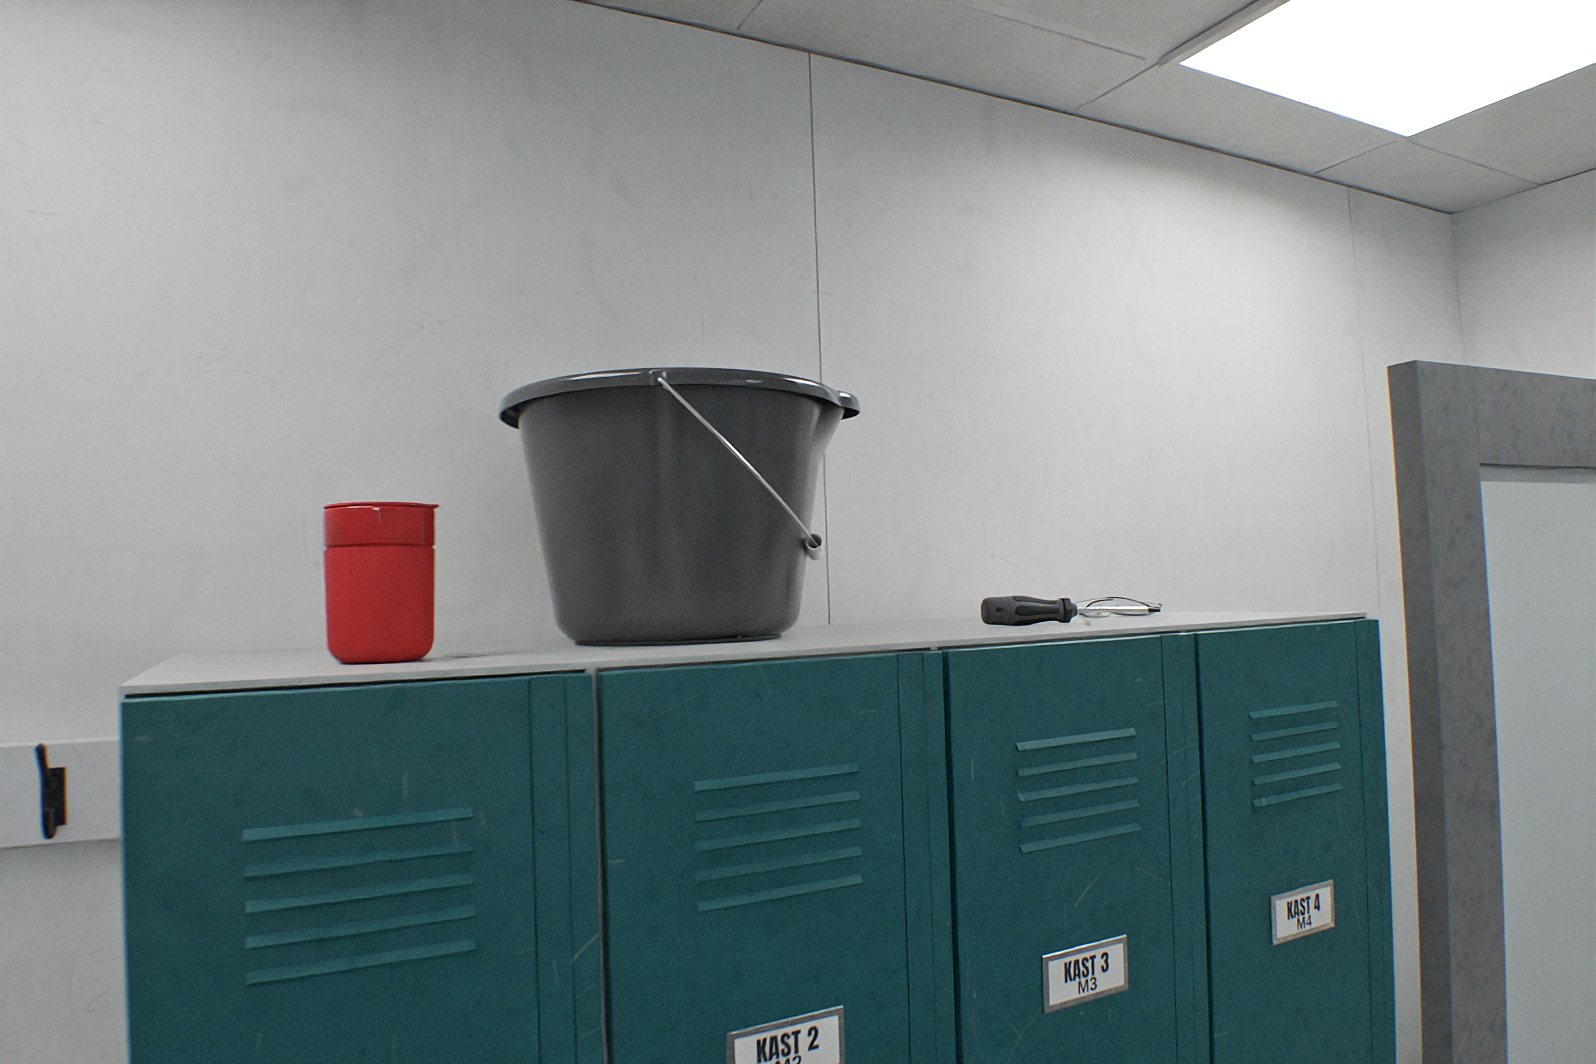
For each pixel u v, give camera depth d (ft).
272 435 3.647
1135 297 5.612
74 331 3.384
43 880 3.228
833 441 4.686
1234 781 3.367
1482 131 5.724
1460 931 3.781
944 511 4.933
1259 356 6.042
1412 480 3.919
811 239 4.713
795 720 2.661
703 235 4.470
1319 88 5.127
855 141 4.862
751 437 3.122
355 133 3.846
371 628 2.562
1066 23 4.569
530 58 4.176
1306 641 3.578
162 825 2.010
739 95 4.600
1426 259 6.925
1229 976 3.299
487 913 2.282
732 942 2.538
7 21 3.341
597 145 4.281
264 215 3.683
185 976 2.005
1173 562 5.593
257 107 3.694
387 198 3.884
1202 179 5.937
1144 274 5.658
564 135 4.219
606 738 2.435
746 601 3.166
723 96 4.563
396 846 2.208
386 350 3.846
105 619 3.369
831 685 2.715
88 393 3.392
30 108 3.360
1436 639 3.830
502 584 3.978
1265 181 6.197
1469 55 4.776
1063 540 5.252
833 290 4.745
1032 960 2.945
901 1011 2.739
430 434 3.897
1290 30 4.563
